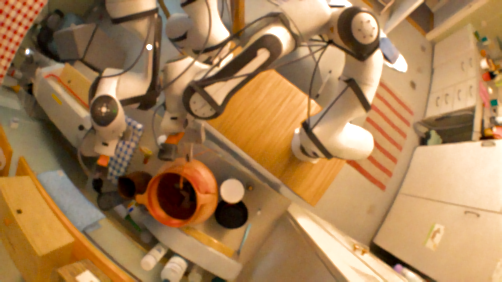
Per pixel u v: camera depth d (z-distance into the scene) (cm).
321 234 75.7
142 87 42.5
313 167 89.2
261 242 86.4
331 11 36.2
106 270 37.1
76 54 115.9
